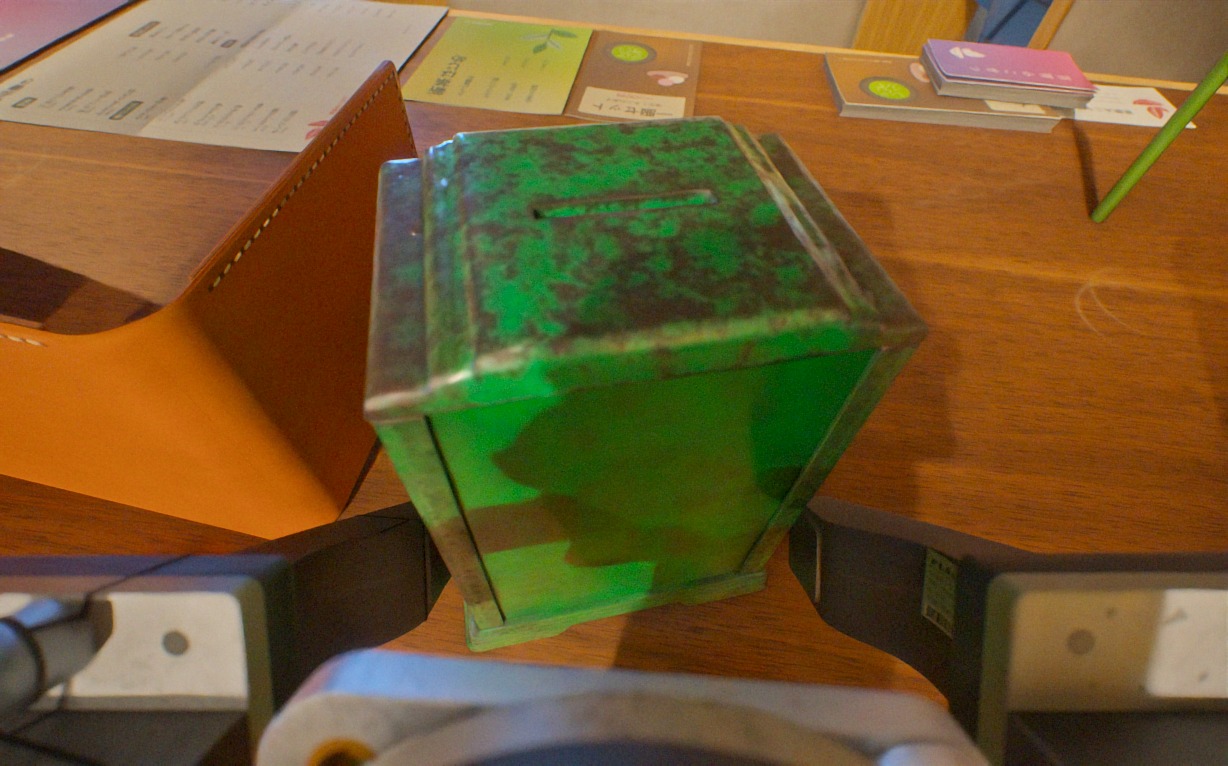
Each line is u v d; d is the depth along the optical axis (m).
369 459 0.186
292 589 0.068
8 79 0.326
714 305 0.072
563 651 0.152
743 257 0.078
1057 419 0.208
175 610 0.059
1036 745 0.054
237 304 0.117
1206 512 0.187
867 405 0.092
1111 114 0.363
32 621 0.055
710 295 0.073
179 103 0.321
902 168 0.312
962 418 0.207
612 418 0.081
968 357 0.226
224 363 0.116
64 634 0.056
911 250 0.267
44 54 0.353
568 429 0.081
